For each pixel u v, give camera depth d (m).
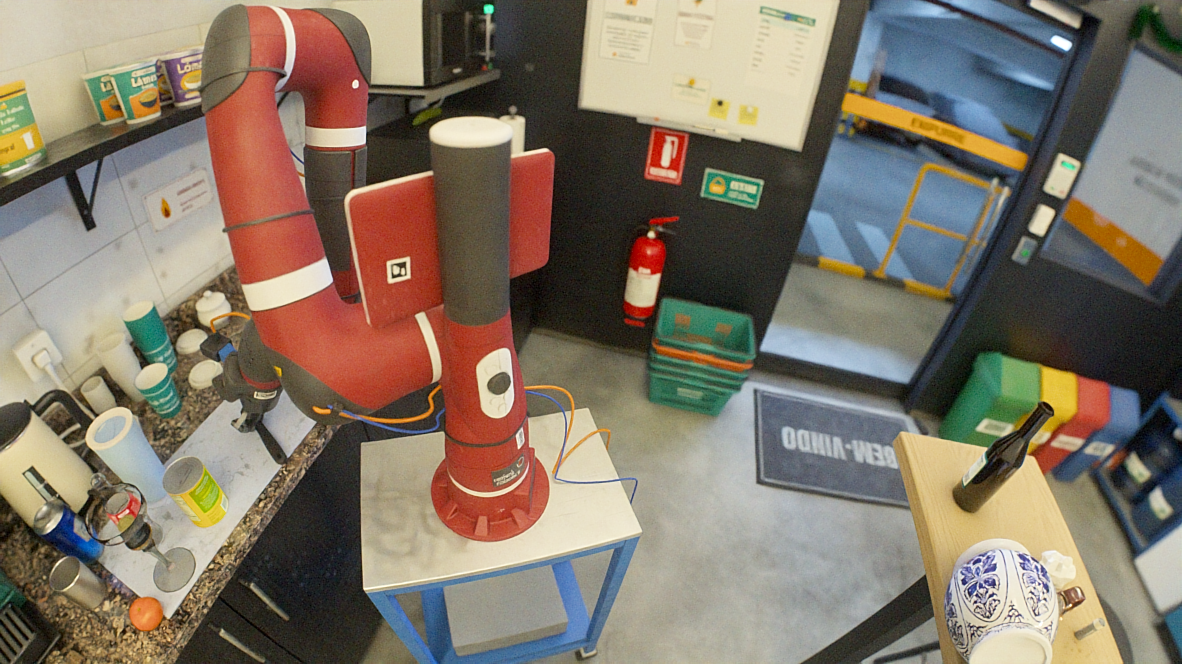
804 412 2.232
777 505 1.799
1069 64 1.216
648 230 1.946
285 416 0.830
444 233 0.473
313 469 0.836
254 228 0.426
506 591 1.156
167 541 0.578
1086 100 1.202
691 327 2.205
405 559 0.674
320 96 0.524
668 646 1.333
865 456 2.018
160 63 0.675
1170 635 1.070
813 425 2.164
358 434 0.989
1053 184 1.403
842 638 0.924
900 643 1.308
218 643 0.581
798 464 1.966
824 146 1.659
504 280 0.528
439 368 0.594
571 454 0.881
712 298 2.174
